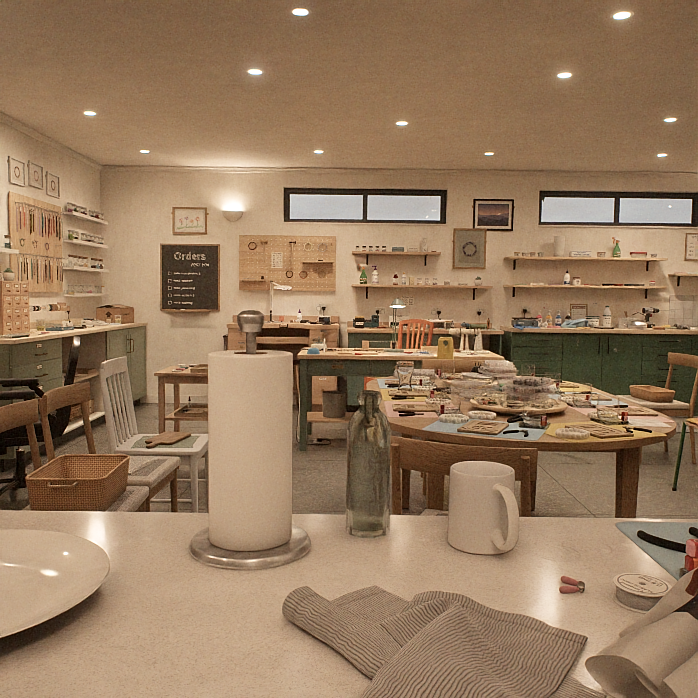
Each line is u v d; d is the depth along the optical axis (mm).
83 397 3186
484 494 812
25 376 4780
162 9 3350
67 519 930
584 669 569
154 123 5594
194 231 7529
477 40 3705
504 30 3562
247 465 780
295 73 4292
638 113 5120
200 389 7669
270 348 7592
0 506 3904
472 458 1923
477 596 706
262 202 7514
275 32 3626
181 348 7635
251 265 7532
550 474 4759
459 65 4108
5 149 5457
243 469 780
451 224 7525
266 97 4820
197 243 7549
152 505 3955
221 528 794
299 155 6803
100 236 7532
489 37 3660
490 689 479
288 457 813
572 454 5378
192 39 3740
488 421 2533
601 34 3600
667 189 7489
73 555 760
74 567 735
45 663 568
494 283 7571
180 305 7585
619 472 2569
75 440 5673
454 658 510
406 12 3351
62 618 647
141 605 676
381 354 5418
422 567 779
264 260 7482
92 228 7298
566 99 4782
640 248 7538
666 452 5488
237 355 785
